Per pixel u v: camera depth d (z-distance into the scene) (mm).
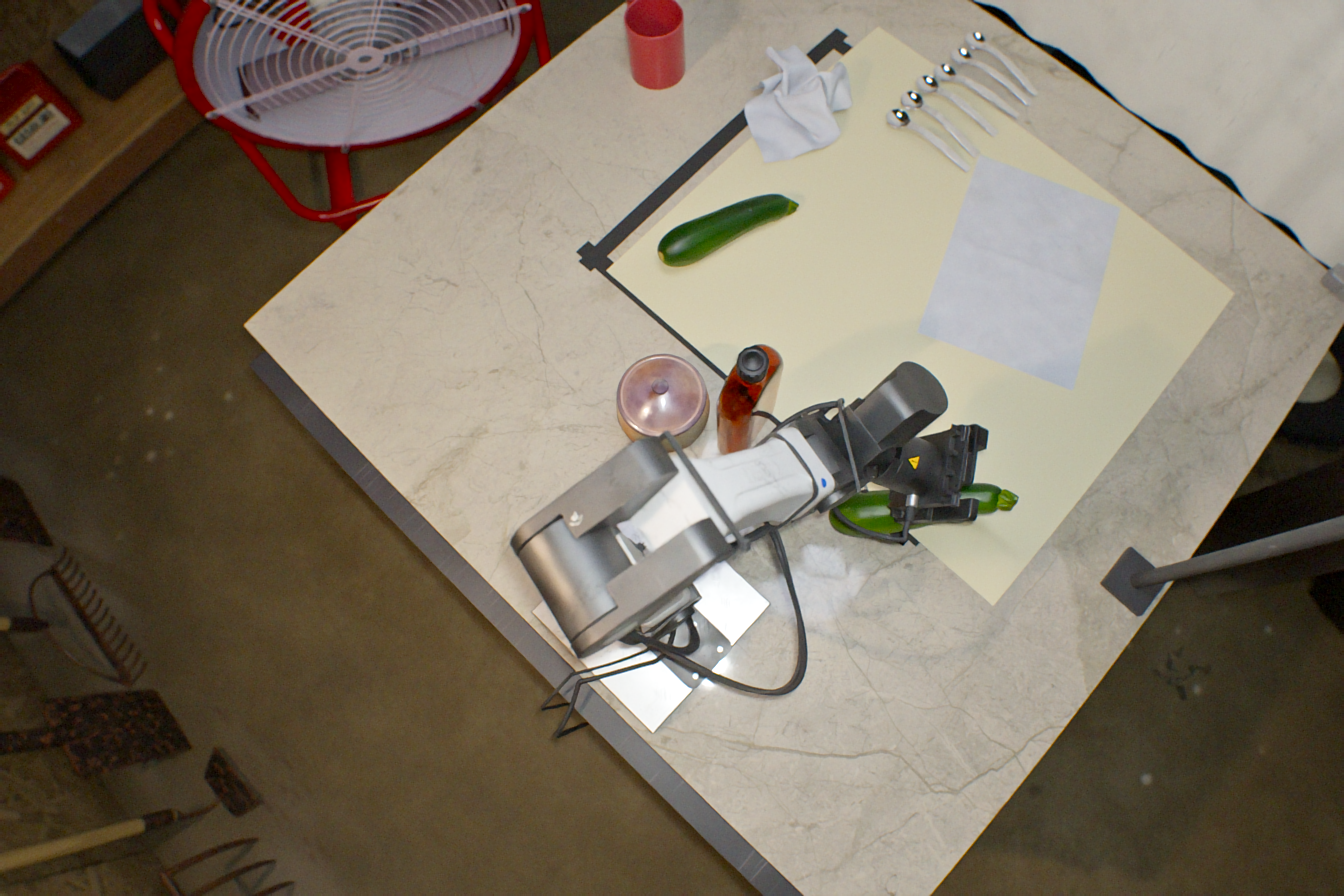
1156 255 989
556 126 1047
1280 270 985
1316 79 825
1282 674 1558
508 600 882
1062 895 1457
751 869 810
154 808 1507
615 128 1045
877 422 643
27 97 1532
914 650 864
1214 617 1592
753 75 1066
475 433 934
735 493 509
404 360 960
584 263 991
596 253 995
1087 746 1530
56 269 1842
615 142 1039
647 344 962
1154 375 945
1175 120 1018
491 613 882
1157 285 977
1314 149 879
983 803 821
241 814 1490
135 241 1857
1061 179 1019
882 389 631
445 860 1486
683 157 1031
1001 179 1018
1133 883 1459
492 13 1474
